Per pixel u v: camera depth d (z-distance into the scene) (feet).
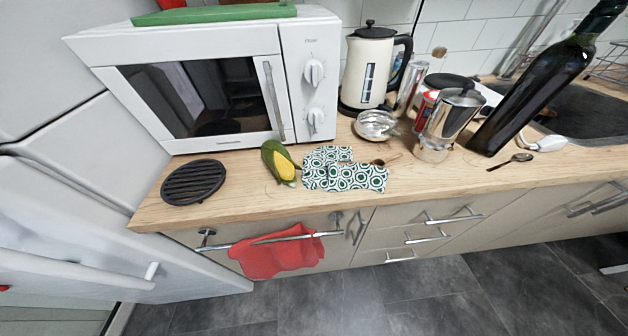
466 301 3.104
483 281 3.298
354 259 2.735
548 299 3.085
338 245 2.106
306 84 1.178
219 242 1.631
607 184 1.629
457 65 2.461
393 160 1.434
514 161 1.382
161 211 1.177
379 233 1.946
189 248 1.734
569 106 2.273
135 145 1.282
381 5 1.885
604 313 2.936
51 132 0.864
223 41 0.955
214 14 0.982
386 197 1.198
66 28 0.963
